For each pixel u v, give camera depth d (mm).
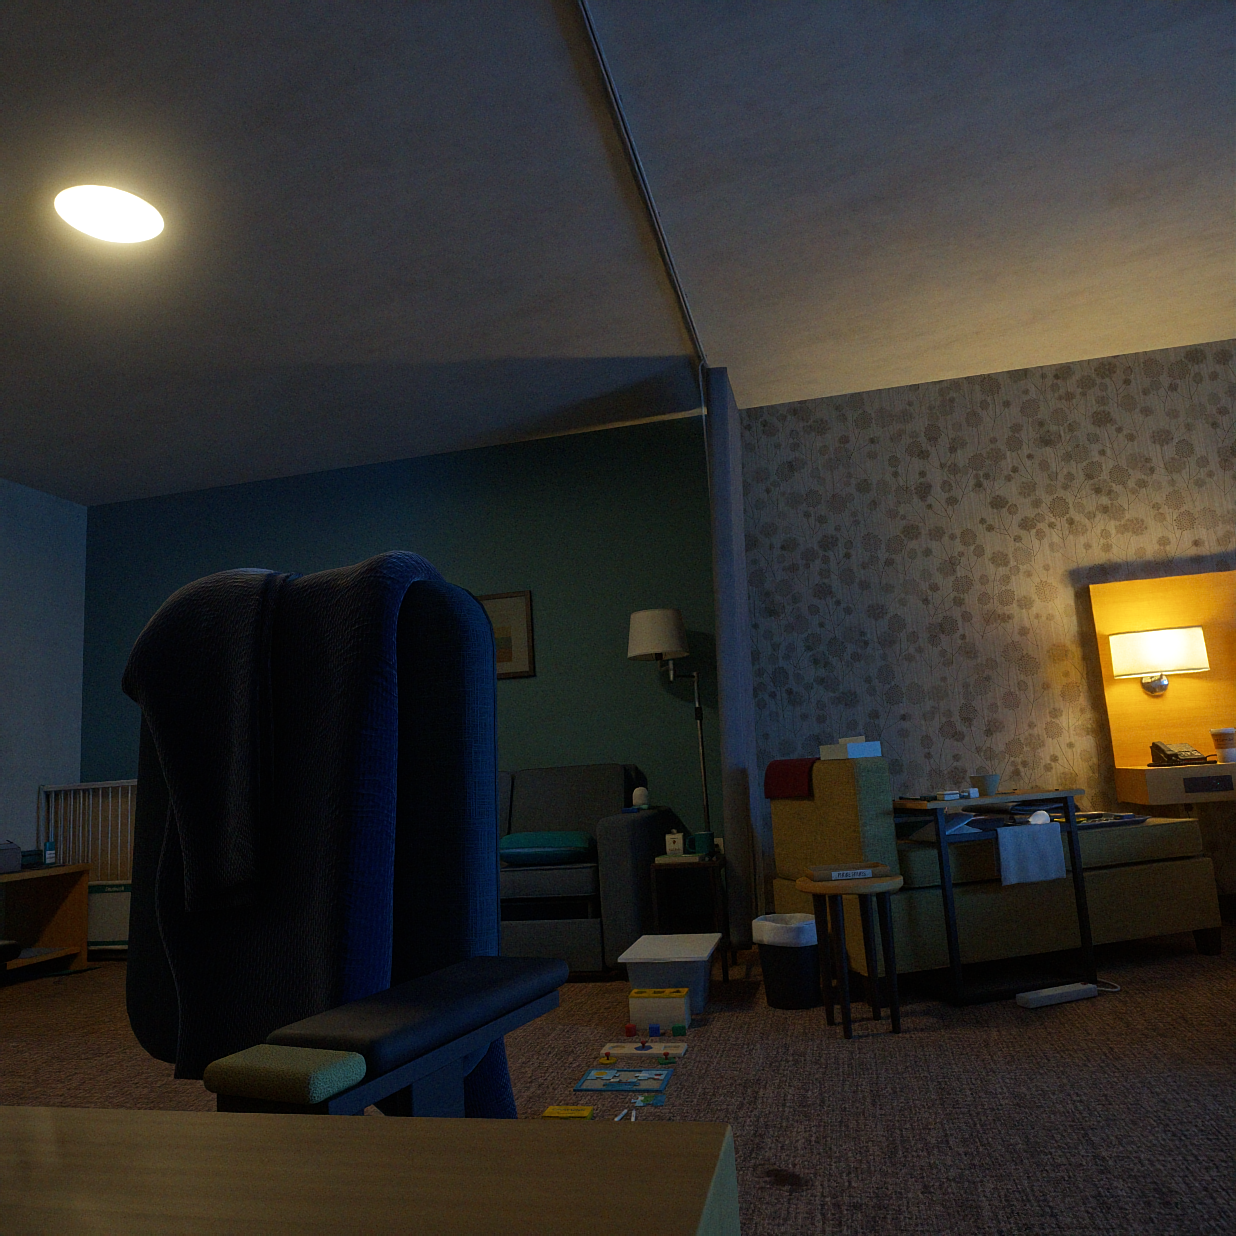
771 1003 3057
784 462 4657
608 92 2462
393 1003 528
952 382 4525
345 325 3615
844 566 4518
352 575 846
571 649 4770
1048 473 4364
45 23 2107
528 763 4736
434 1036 491
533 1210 122
